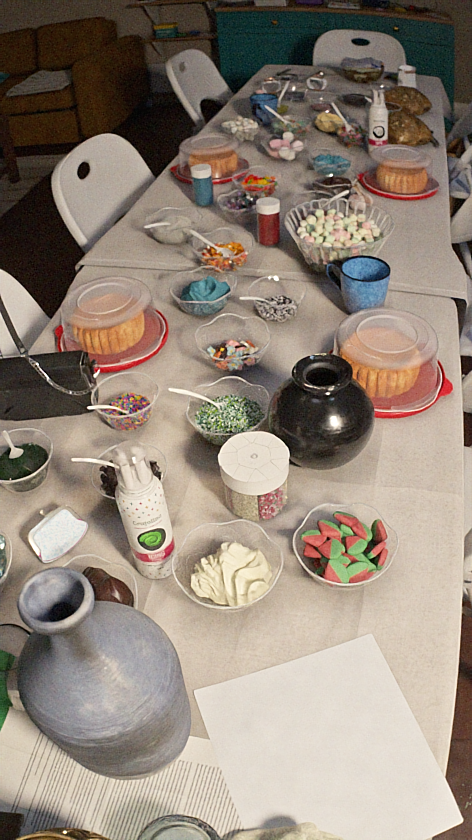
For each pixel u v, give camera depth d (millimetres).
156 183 1724
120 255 1437
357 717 673
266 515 877
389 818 575
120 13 4141
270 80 2261
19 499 944
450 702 672
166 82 4492
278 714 686
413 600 779
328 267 1201
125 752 537
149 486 729
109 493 884
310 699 696
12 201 3518
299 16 3575
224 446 871
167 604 804
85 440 1025
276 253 1394
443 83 3669
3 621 793
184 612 794
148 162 3762
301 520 885
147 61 4401
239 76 3973
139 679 528
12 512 927
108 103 3883
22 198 3551
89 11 4156
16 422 1066
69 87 3814
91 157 1781
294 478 940
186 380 1112
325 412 857
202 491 935
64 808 605
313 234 1273
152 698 530
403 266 1329
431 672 704
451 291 1254
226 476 843
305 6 3545
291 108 2159
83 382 1021
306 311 1234
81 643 498
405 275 1304
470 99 4051
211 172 1542
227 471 838
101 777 636
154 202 1633
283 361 1131
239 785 624
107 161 1840
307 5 3586
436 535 847
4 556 813
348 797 602
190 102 2575
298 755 646
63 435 1036
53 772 640
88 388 1025
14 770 639
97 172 1801
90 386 1028
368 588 799
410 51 3574
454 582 791
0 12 4216
